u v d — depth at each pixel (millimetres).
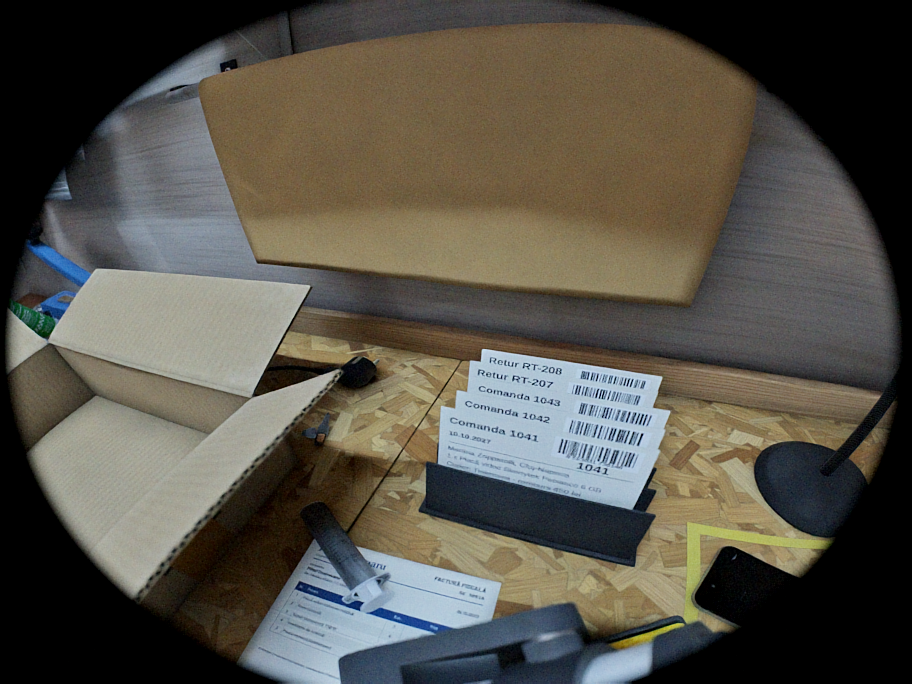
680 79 186
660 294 283
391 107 251
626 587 245
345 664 151
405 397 434
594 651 109
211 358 310
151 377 334
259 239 383
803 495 278
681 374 394
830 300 310
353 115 263
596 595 242
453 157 261
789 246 296
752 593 220
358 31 287
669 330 394
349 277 495
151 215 542
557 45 196
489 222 283
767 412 383
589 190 247
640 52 183
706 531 276
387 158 277
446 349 487
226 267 565
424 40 216
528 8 239
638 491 252
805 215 274
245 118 292
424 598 246
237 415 259
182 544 131
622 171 232
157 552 130
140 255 624
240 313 328
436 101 240
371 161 283
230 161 328
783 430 359
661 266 268
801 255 297
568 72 204
